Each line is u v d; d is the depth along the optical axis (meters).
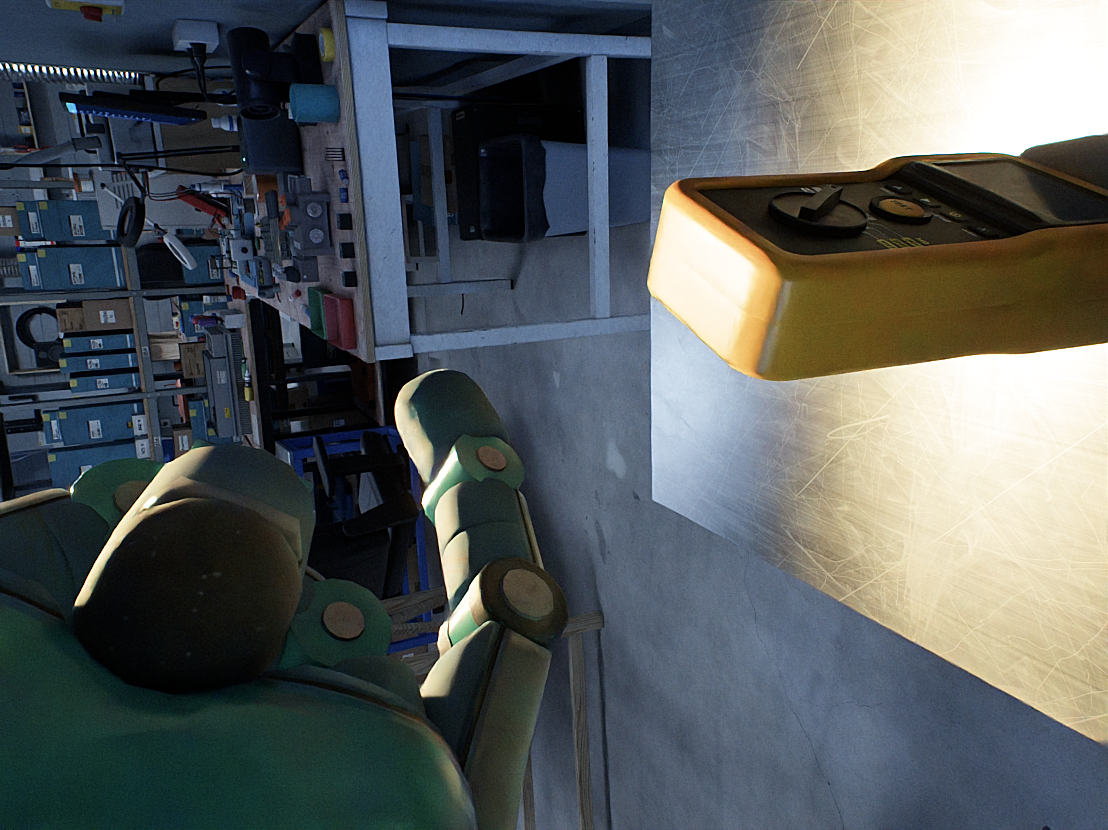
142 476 0.118
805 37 0.614
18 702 0.062
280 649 0.113
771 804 2.303
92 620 0.069
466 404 0.161
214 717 0.067
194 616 0.069
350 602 0.120
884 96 0.559
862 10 0.569
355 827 0.066
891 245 0.374
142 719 0.065
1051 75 0.467
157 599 0.068
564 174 2.278
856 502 0.618
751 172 0.677
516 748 0.116
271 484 0.091
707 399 0.761
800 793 2.191
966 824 1.756
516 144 2.324
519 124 2.666
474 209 2.668
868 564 0.615
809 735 2.130
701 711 2.544
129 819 0.061
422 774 0.071
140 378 4.823
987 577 0.533
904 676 1.837
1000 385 0.509
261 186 2.463
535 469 3.423
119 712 0.065
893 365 0.385
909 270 0.358
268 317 5.027
